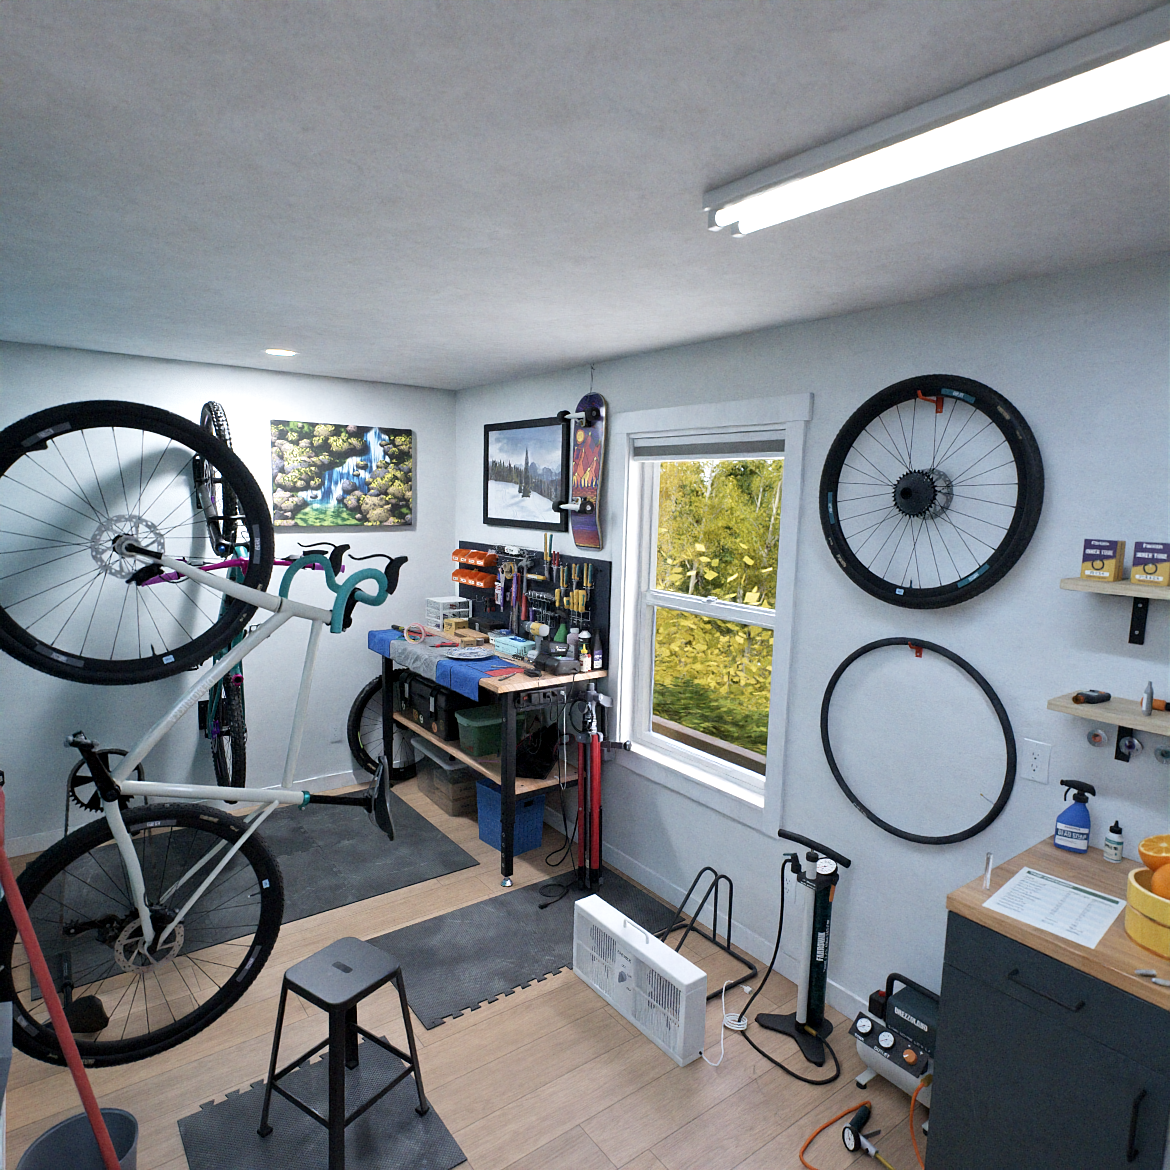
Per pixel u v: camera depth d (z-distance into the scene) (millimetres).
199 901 3338
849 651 2630
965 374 2259
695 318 2684
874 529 2527
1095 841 2053
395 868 3670
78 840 1880
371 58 1104
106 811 1894
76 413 1775
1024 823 2198
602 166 1451
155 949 1946
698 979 2441
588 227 1787
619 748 3583
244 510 2032
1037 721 2153
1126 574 1960
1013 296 2140
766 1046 2552
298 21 1020
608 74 1131
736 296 2374
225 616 2034
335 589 2329
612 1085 2368
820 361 2657
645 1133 2193
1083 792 1991
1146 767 1949
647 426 3359
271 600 2064
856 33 1016
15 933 1833
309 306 2649
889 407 2366
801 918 2862
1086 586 1856
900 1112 2291
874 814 2568
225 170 1513
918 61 1077
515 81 1157
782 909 2654
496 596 4419
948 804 2377
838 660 2668
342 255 2053
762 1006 2752
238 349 3537
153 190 1627
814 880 2522
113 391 3731
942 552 2346
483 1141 2153
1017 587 2176
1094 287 1981
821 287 2248
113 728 3902
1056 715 2113
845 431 2479
